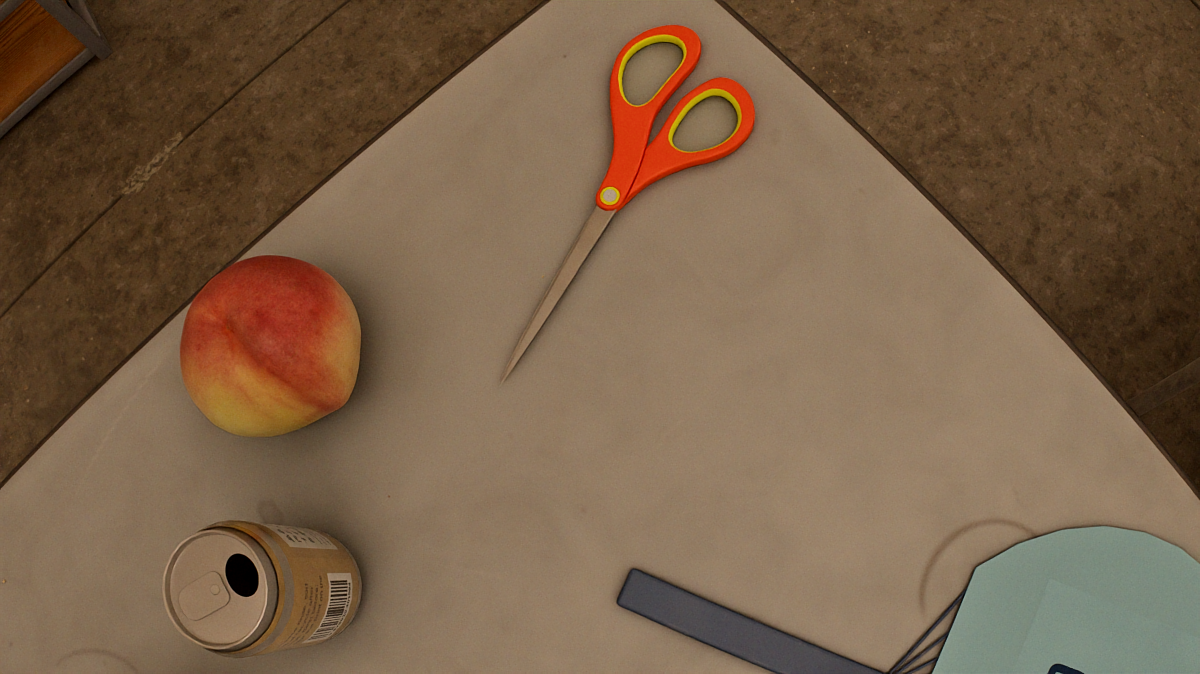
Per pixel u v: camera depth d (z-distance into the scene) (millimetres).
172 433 464
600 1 493
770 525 424
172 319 479
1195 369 737
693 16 485
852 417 431
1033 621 397
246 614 338
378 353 461
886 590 412
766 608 416
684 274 454
